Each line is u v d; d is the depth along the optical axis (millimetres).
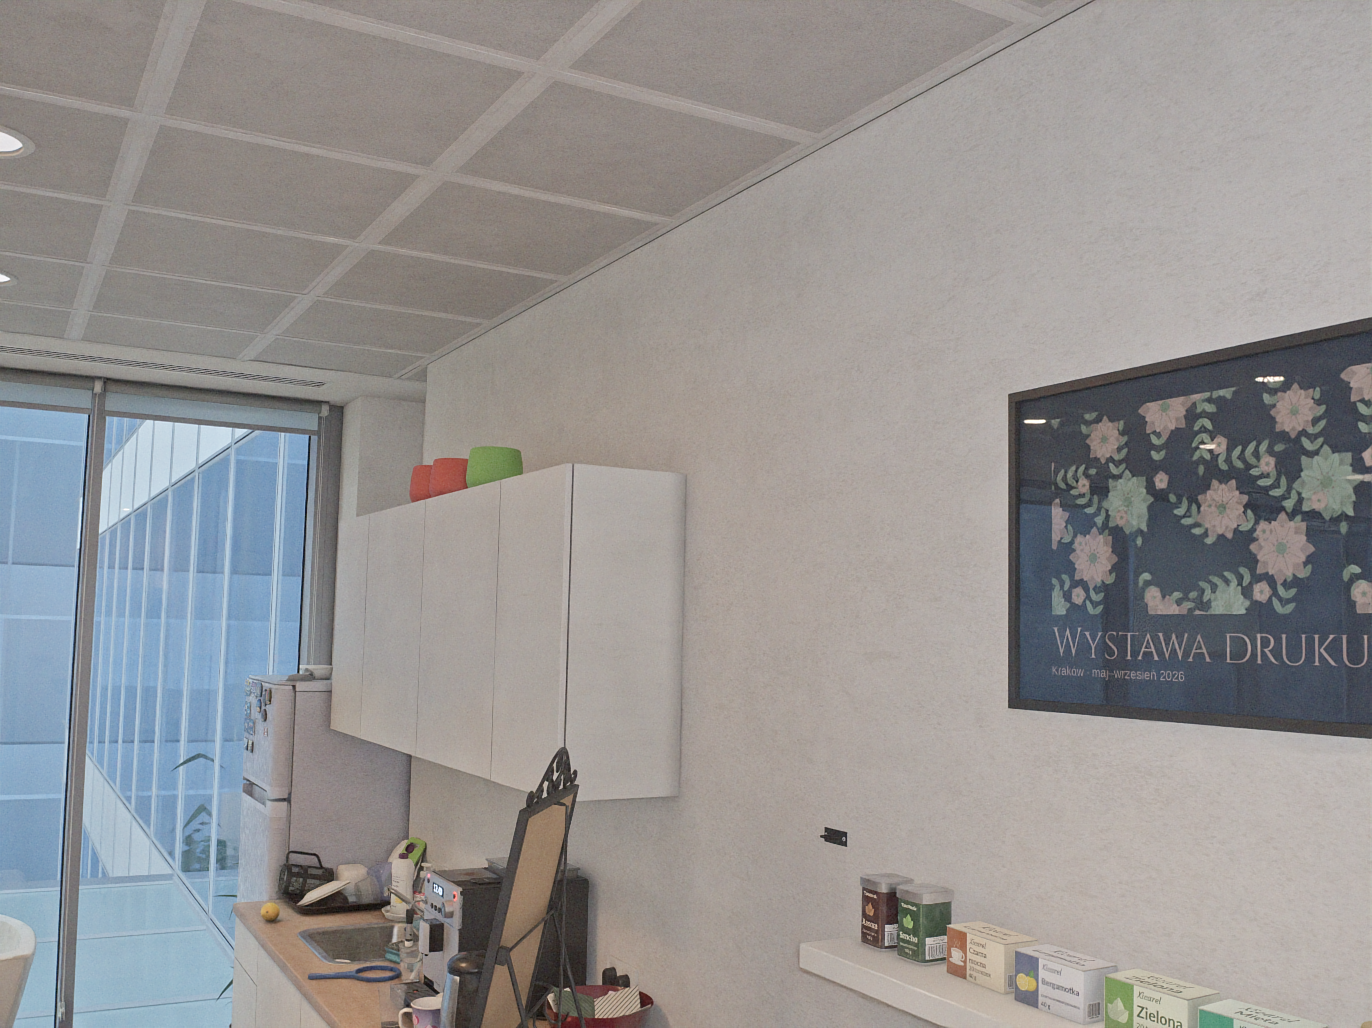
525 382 3856
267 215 3026
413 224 3077
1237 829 1604
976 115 2132
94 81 2276
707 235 2922
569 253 3291
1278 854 1551
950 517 2128
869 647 2298
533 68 2195
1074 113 1933
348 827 4485
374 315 3995
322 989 3272
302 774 4417
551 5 1973
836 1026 2308
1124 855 1761
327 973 3386
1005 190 2059
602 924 3168
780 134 2464
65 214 3040
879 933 2007
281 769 4383
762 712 2593
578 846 3320
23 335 4352
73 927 4968
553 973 3118
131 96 2342
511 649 2995
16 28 2067
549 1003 2892
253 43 2119
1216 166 1697
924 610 2171
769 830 2542
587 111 2380
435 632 3496
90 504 5039
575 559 2777
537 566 2888
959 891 2048
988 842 1998
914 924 1936
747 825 2615
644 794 2823
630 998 2919
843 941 2068
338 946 3927
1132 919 1740
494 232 3128
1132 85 1834
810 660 2457
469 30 2062
